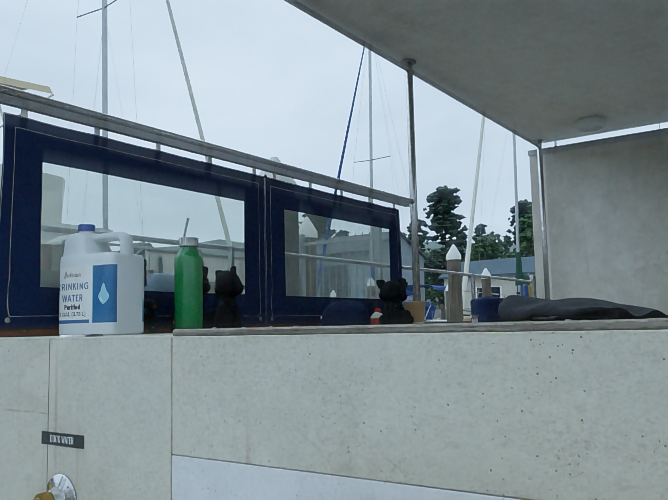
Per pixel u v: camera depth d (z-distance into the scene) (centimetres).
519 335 68.3
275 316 255.3
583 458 63.9
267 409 85.9
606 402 63.1
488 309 369.0
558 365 65.9
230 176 241.5
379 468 76.2
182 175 223.1
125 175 204.7
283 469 83.9
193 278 187.0
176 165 221.4
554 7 299.8
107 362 104.3
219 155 236.4
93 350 106.5
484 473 69.3
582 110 448.3
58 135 187.5
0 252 172.6
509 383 68.5
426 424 73.3
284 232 263.5
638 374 61.8
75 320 171.9
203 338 93.1
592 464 63.5
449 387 72.1
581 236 507.6
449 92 393.3
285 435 84.0
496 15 306.4
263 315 249.9
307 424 82.2
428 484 72.7
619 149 496.7
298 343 83.9
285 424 84.1
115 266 168.2
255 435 86.7
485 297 372.6
